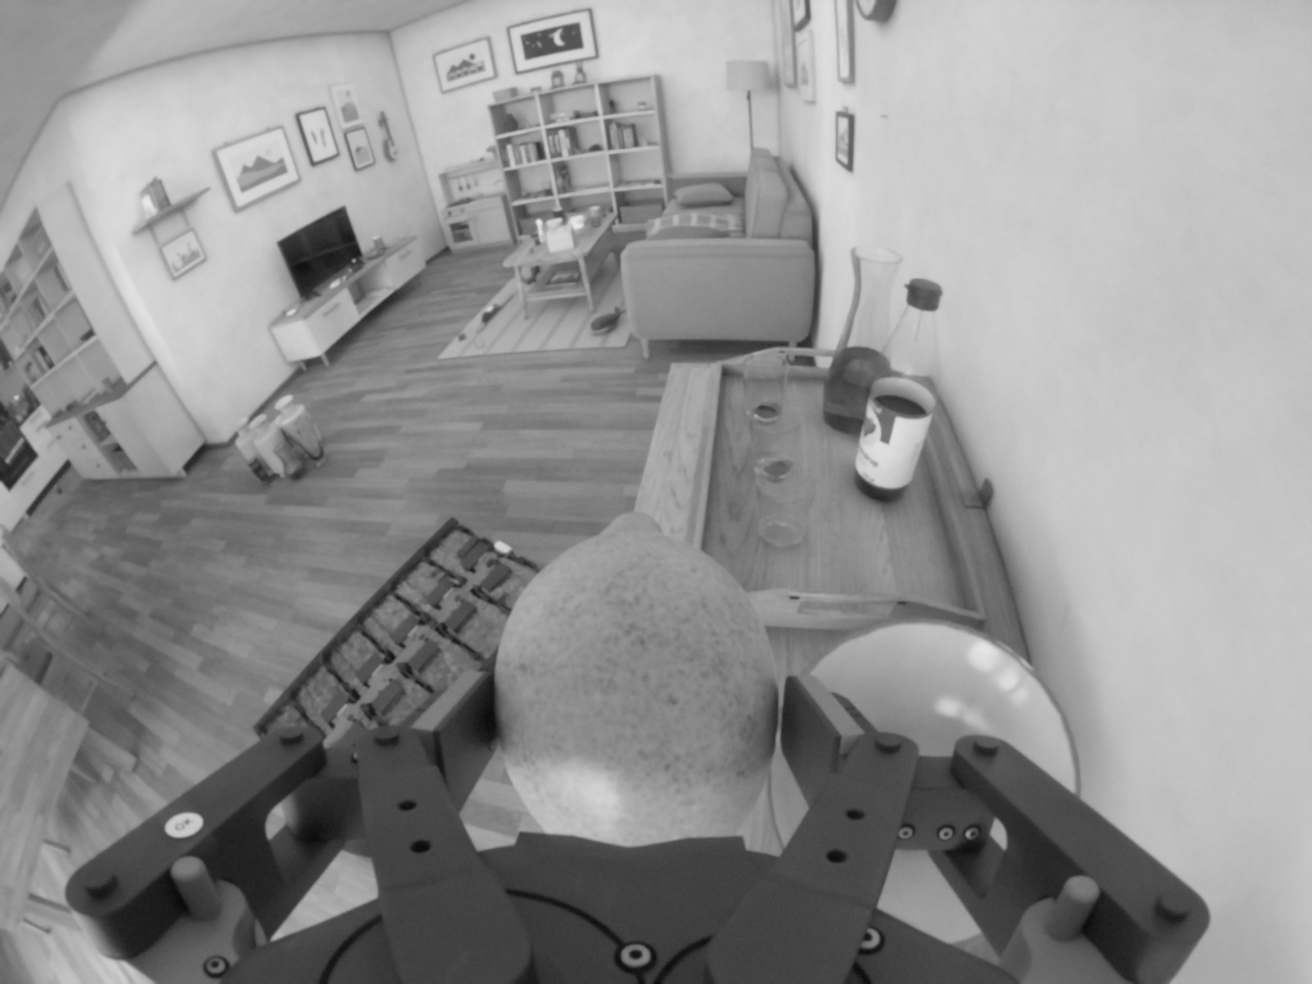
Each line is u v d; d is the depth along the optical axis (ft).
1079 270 1.014
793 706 0.372
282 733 0.237
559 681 0.333
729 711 0.331
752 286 6.521
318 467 7.396
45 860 2.646
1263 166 0.252
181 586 5.945
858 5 2.146
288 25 5.903
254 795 0.180
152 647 5.162
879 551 1.713
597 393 7.567
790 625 1.577
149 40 2.995
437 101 11.708
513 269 12.653
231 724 4.318
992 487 1.750
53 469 10.645
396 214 12.889
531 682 0.348
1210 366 0.569
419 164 13.304
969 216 1.711
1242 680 0.461
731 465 2.107
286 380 10.078
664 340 8.504
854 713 0.338
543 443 6.877
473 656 4.201
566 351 8.667
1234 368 0.497
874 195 3.244
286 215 8.899
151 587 6.037
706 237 7.148
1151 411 0.794
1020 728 1.029
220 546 6.437
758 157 8.143
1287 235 0.262
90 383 7.425
